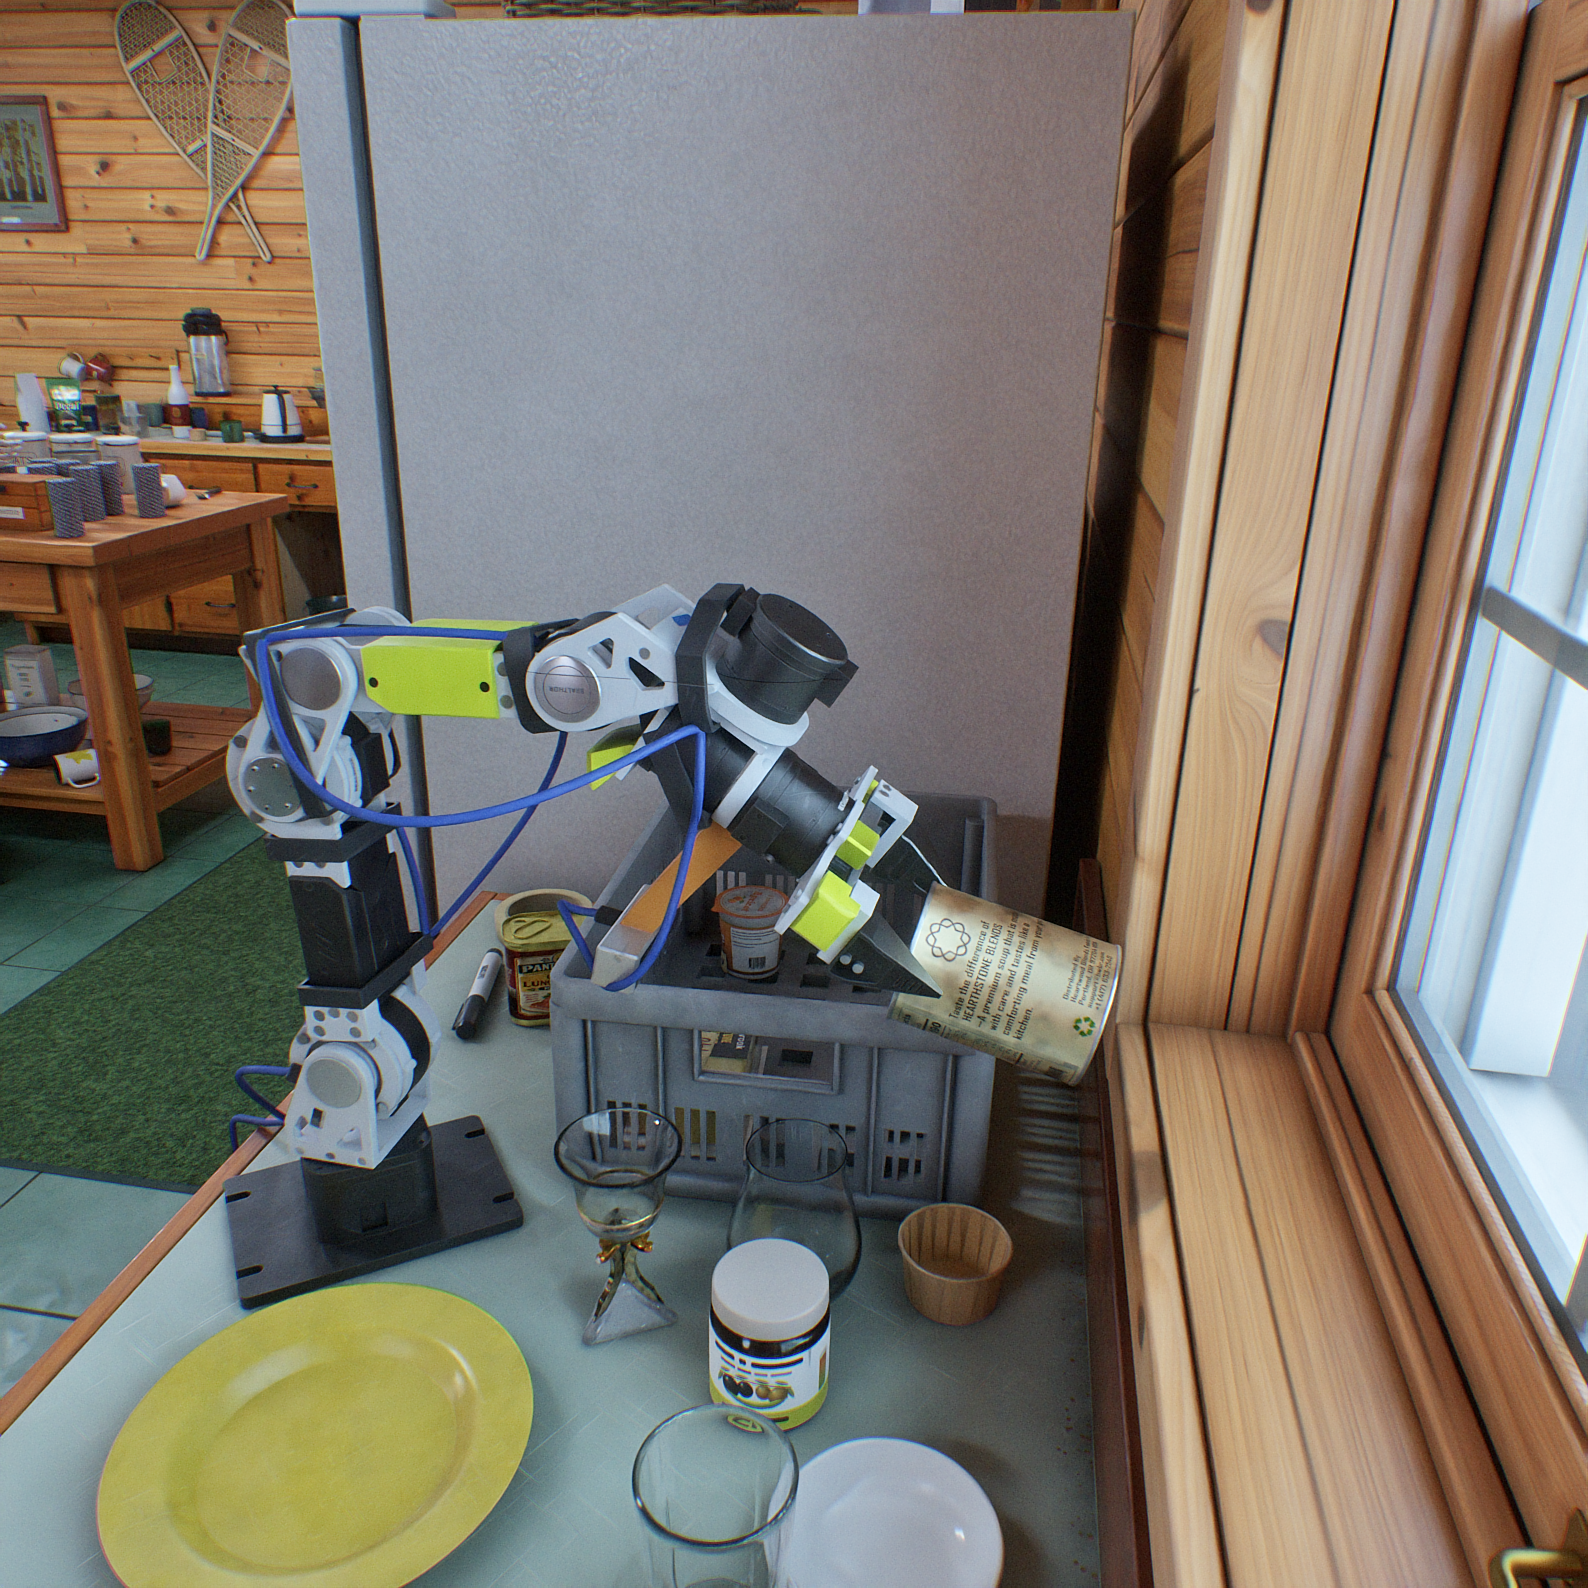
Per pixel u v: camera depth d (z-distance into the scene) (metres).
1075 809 1.651
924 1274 0.782
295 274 5.354
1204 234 0.664
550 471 1.217
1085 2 4.514
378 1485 0.673
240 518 3.657
